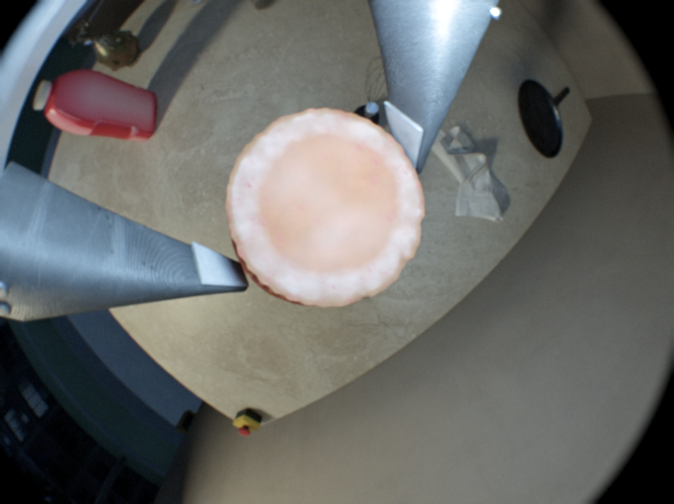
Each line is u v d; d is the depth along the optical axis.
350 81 0.346
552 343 0.275
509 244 0.420
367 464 0.396
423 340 0.628
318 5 0.290
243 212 0.053
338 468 0.434
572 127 0.305
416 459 0.329
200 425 1.296
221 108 0.365
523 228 0.407
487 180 0.366
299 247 0.055
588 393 0.129
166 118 0.368
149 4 0.245
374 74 0.339
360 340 0.499
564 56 0.346
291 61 0.336
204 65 0.334
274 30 0.313
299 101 0.361
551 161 0.350
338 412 0.636
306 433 0.639
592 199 0.317
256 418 0.585
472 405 0.344
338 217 0.056
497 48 0.281
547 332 0.303
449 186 0.394
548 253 0.417
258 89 0.355
